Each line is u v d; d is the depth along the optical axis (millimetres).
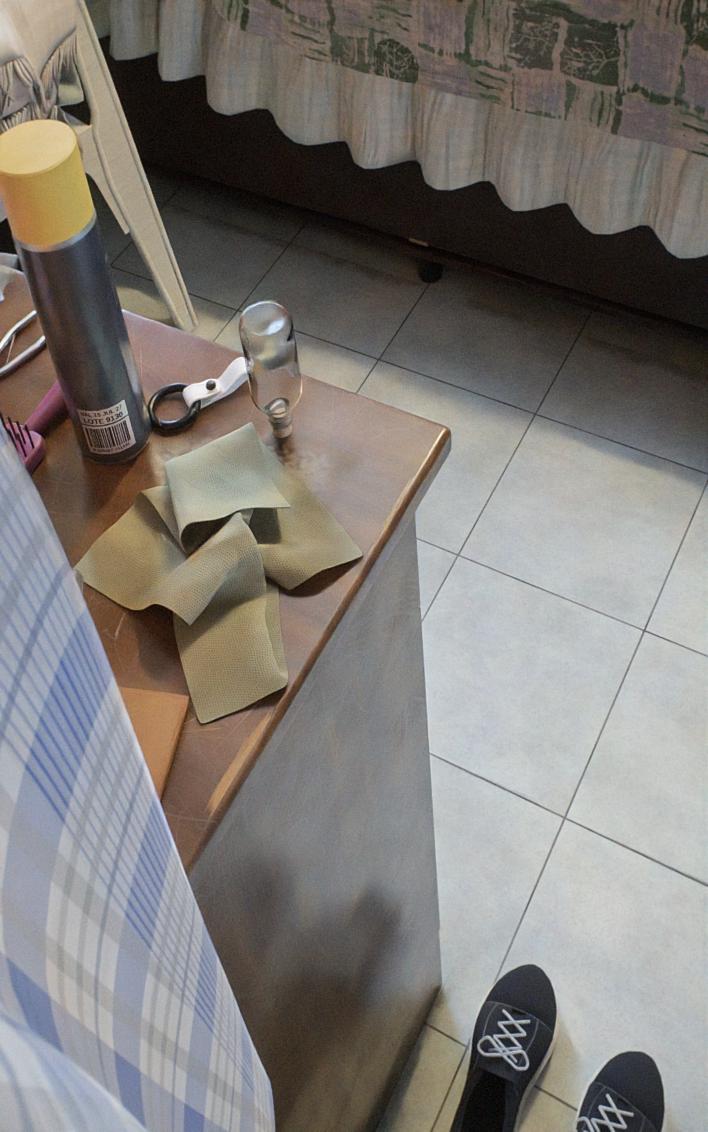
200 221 2598
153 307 2444
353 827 1059
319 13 2061
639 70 1840
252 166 2418
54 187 775
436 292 2395
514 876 1665
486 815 1722
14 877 259
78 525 908
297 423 951
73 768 288
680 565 1950
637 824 1694
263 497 884
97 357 869
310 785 933
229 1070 452
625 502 2037
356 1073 1316
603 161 1945
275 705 799
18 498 240
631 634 1881
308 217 2431
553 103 1945
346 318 2373
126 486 928
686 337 2145
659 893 1632
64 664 274
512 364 2256
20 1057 147
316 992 1101
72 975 292
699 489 2039
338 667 915
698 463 2073
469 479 2098
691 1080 1489
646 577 1942
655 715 1793
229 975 896
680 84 1822
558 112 1952
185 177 2545
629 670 1843
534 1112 1483
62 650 272
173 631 843
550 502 2052
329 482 912
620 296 2161
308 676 818
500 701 1831
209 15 2197
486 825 1713
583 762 1758
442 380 2248
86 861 303
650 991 1557
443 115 2053
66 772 285
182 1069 390
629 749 1764
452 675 1865
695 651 1852
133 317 1044
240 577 847
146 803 341
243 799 779
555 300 2350
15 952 253
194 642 822
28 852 268
